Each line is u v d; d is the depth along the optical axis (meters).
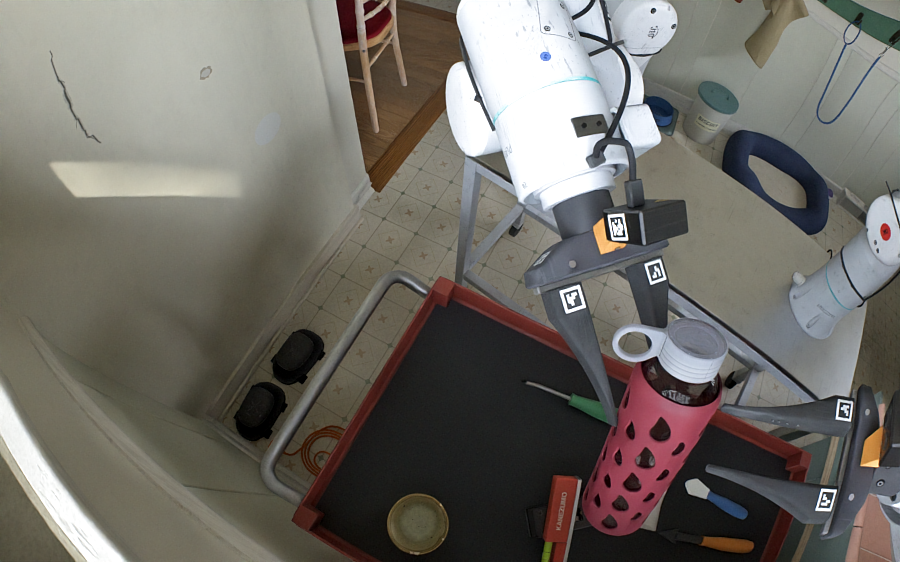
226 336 1.336
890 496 0.197
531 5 0.327
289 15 0.962
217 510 0.579
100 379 0.815
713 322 0.849
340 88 1.384
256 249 1.297
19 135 0.472
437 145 2.034
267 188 1.218
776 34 1.484
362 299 1.681
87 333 0.808
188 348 1.179
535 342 0.735
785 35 1.521
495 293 1.471
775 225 0.936
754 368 1.354
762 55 1.608
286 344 1.524
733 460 0.640
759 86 1.836
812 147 1.883
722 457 0.644
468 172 1.058
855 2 1.117
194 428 1.134
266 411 1.421
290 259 1.503
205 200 1.012
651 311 0.357
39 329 0.665
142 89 0.704
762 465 0.632
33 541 0.186
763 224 0.936
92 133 0.642
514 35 0.330
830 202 1.978
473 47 0.362
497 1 0.333
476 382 0.704
